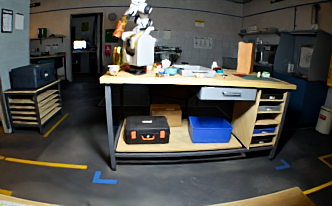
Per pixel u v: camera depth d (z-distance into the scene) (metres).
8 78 1.913
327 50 2.265
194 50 5.580
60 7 4.626
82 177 1.434
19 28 2.020
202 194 1.352
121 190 1.348
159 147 1.663
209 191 1.385
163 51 3.786
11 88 1.938
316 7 2.429
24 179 1.251
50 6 4.557
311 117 2.603
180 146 1.698
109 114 1.413
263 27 4.373
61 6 4.622
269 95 1.567
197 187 1.432
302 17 2.944
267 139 1.715
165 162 1.767
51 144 1.870
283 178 1.486
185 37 5.427
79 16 7.528
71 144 1.931
